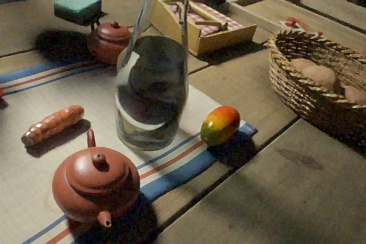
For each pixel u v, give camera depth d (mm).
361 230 398
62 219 333
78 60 564
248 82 621
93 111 470
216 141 433
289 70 529
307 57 675
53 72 523
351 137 538
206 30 700
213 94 566
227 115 444
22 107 448
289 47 667
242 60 686
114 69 564
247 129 506
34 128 392
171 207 371
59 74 522
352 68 637
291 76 534
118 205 313
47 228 322
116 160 328
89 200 304
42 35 608
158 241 336
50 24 646
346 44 898
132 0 825
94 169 312
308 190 433
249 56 708
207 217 370
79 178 306
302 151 493
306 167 467
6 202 336
